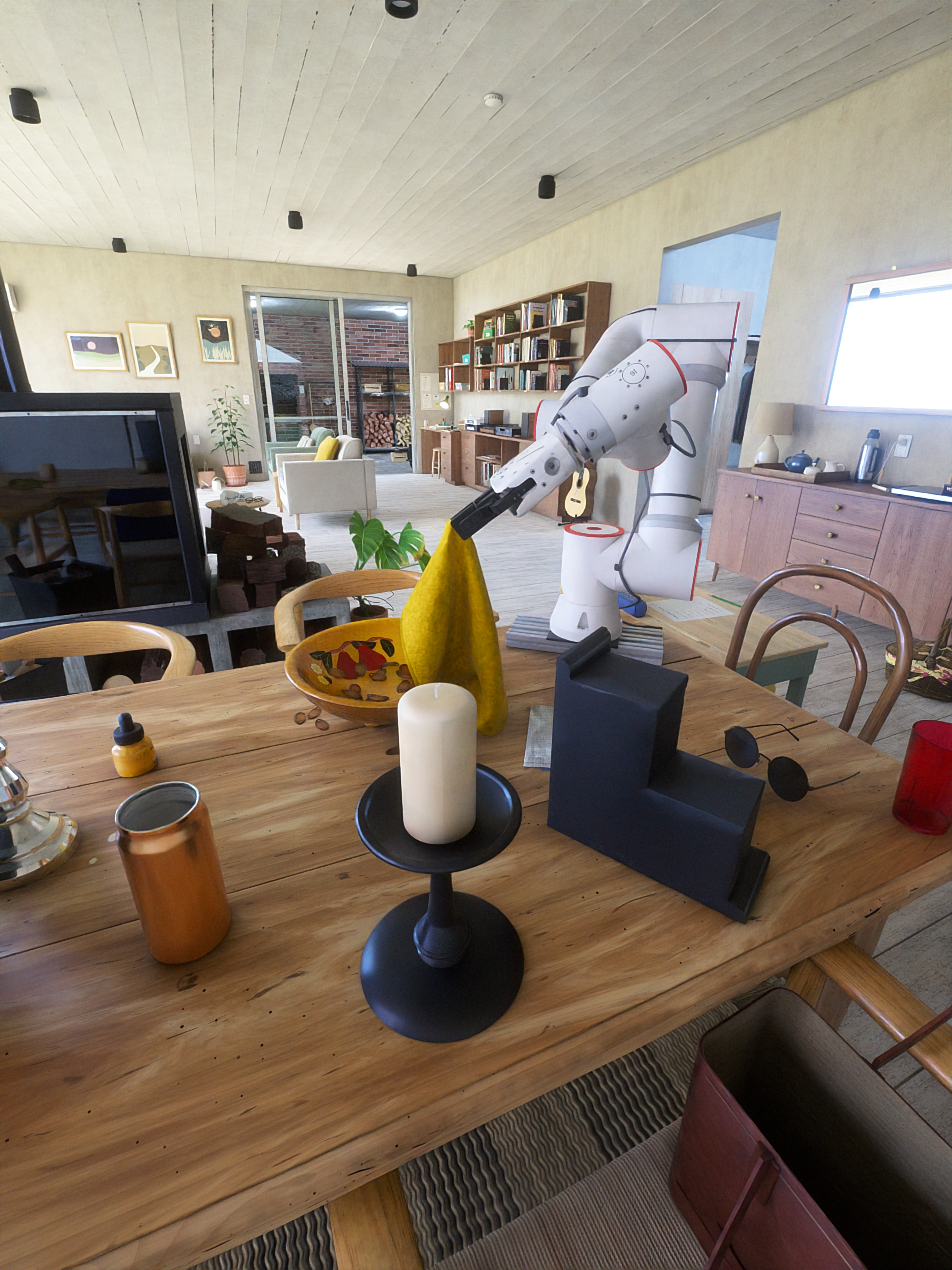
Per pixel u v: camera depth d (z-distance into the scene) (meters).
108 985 0.497
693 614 1.882
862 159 3.134
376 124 3.628
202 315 7.464
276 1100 0.417
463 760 0.418
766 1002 0.551
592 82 3.102
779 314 3.747
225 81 3.115
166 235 6.257
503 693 0.813
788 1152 0.590
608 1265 0.558
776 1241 0.453
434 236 6.263
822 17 2.508
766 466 3.676
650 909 0.580
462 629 0.811
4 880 0.585
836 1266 0.396
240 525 2.454
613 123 3.570
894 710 2.443
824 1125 0.541
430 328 8.660
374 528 2.650
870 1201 0.507
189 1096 0.418
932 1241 0.458
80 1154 0.383
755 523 3.643
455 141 3.871
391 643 1.034
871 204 3.128
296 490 5.317
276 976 0.508
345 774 0.782
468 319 8.245
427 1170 0.966
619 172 4.375
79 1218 0.352
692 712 0.946
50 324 6.878
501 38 2.718
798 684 1.739
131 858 0.467
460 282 8.319
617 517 5.676
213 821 0.693
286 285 7.722
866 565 3.022
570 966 0.521
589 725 0.603
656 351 0.657
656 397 0.667
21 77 3.048
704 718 0.929
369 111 3.454
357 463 5.454
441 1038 0.457
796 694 1.751
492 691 0.790
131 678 2.368
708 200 4.128
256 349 7.944
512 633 1.170
